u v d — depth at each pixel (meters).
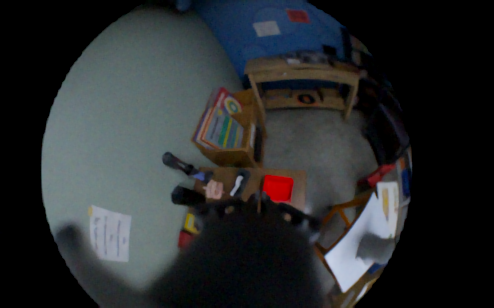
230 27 0.618
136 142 0.410
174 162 0.485
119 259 0.253
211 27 0.625
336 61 0.349
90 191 0.210
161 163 0.547
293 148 1.275
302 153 1.196
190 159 0.740
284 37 0.584
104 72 0.142
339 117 1.022
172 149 0.606
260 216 0.091
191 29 0.453
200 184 0.748
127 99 0.319
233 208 0.127
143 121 0.425
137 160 0.423
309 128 1.243
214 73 0.889
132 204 0.394
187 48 0.524
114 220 0.297
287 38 0.581
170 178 0.603
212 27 0.626
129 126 0.365
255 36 0.706
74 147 0.130
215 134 0.719
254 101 0.884
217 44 0.852
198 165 0.813
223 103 0.861
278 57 0.852
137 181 0.425
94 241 0.169
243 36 0.742
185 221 0.651
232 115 0.834
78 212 0.135
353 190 0.714
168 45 0.378
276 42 0.708
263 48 0.865
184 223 0.689
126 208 0.364
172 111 0.572
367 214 0.212
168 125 0.563
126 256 0.296
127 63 0.228
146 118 0.437
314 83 1.070
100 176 0.259
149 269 0.388
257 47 0.874
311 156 1.127
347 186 0.777
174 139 0.613
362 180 0.592
